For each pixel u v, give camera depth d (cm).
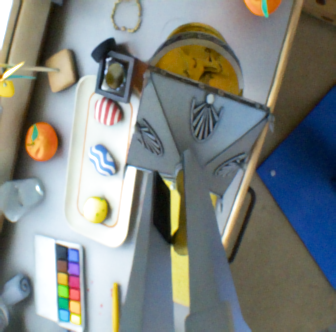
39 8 62.1
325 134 110.9
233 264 123.6
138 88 60.7
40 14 62.9
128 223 60.3
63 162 66.7
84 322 62.8
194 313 9.5
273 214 118.4
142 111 19.4
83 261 64.0
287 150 116.5
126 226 58.7
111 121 59.7
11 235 71.9
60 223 66.5
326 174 110.0
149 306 11.8
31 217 69.7
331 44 112.2
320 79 113.5
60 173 66.9
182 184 17.5
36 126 59.3
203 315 9.2
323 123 111.4
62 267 64.4
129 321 11.4
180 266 54.9
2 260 73.0
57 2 61.0
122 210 60.5
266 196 119.9
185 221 16.2
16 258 71.2
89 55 65.1
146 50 60.3
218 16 55.1
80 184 64.4
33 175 69.7
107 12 63.8
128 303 12.1
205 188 15.8
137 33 61.2
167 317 12.5
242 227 54.9
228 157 18.4
